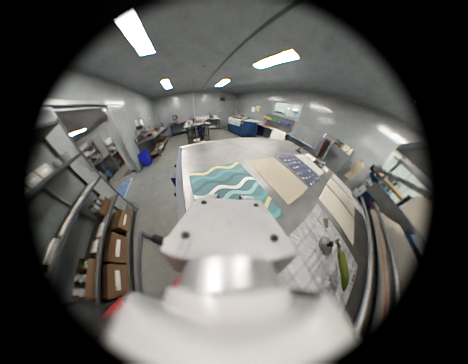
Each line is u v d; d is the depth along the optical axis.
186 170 0.466
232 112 5.151
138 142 1.742
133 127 1.415
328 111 0.971
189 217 0.069
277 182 0.441
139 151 1.870
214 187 0.391
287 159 0.665
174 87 1.897
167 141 3.692
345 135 0.863
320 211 0.316
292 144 1.135
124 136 1.069
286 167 0.566
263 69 0.925
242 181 0.427
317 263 0.156
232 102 4.500
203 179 0.422
